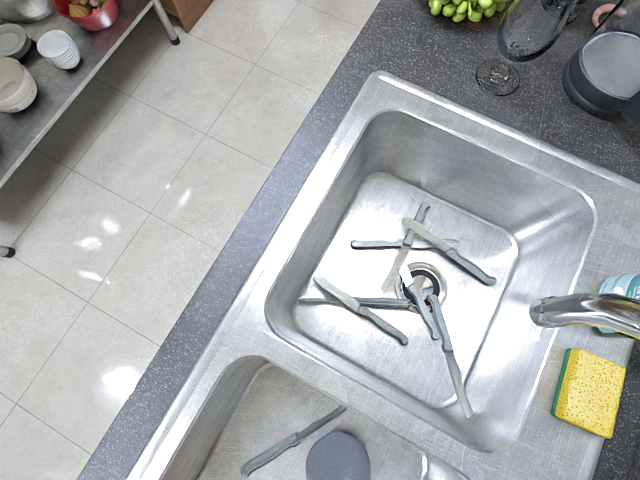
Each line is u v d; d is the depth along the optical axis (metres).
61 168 1.526
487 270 0.729
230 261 0.535
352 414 0.662
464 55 0.625
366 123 0.591
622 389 0.484
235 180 1.503
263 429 0.658
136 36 1.700
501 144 0.577
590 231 0.544
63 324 1.358
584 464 0.458
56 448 1.249
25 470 1.233
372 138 0.655
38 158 1.540
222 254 0.538
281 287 0.568
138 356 1.325
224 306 0.518
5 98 1.295
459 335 0.697
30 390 1.299
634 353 0.495
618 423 0.473
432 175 0.712
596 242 0.534
